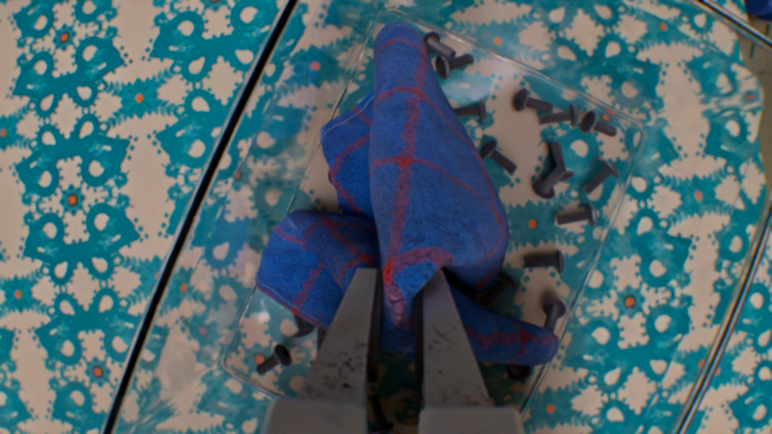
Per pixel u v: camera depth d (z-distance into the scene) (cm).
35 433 26.3
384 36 20.4
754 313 24.6
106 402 26.1
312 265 21.4
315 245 16.3
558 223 23.6
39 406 26.3
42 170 26.6
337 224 18.0
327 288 21.5
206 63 26.3
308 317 22.7
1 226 26.7
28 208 26.6
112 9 26.7
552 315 22.9
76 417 26.2
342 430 7.4
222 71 26.3
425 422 7.5
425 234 10.9
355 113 23.8
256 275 22.9
